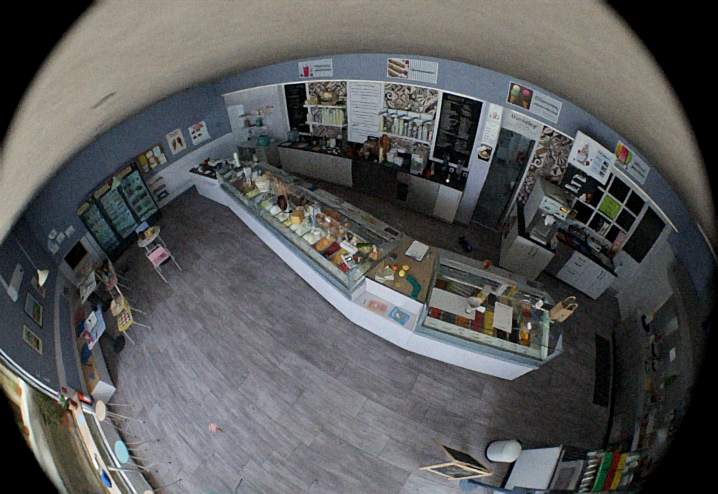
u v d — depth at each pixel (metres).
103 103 0.513
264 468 1.828
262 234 3.958
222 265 3.902
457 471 1.404
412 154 3.936
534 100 2.008
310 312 3.266
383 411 2.342
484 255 3.933
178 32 0.291
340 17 0.597
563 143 2.357
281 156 5.737
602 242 2.762
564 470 0.777
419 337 2.405
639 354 1.343
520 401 2.175
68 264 2.850
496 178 6.147
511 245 3.239
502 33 0.419
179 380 2.454
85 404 1.280
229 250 4.158
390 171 4.379
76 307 2.523
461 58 1.719
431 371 2.636
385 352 2.847
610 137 1.414
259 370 2.677
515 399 2.211
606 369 2.024
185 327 3.037
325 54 2.925
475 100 2.876
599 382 1.932
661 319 1.142
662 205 1.003
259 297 3.440
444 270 2.221
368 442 2.096
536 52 0.455
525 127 2.659
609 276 2.461
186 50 0.530
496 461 1.704
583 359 2.314
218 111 5.625
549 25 0.165
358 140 4.775
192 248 4.250
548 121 2.082
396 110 3.704
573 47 0.194
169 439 1.833
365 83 3.676
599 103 0.611
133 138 3.636
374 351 2.862
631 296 2.371
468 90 2.545
